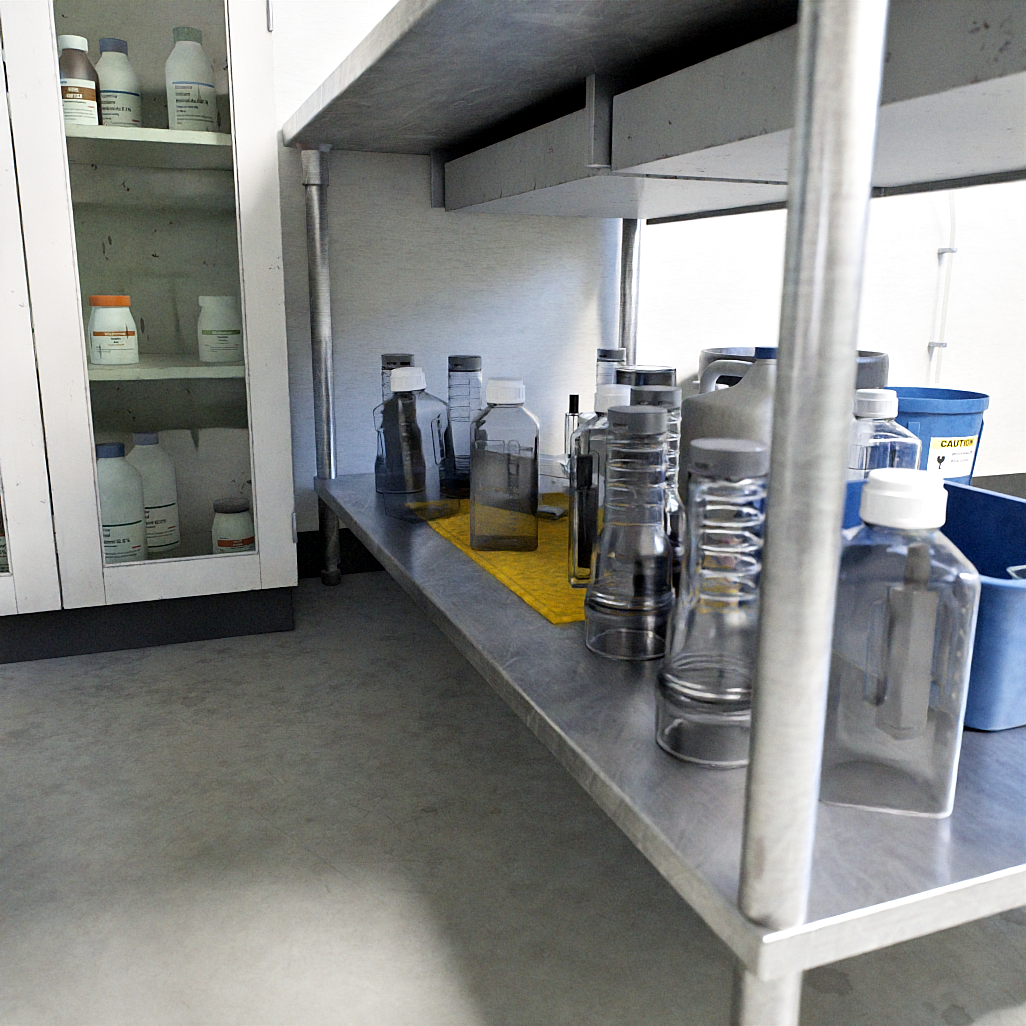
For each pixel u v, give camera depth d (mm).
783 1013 575
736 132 938
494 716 1345
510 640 1020
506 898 943
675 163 1104
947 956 864
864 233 477
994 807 695
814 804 550
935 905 598
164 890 952
